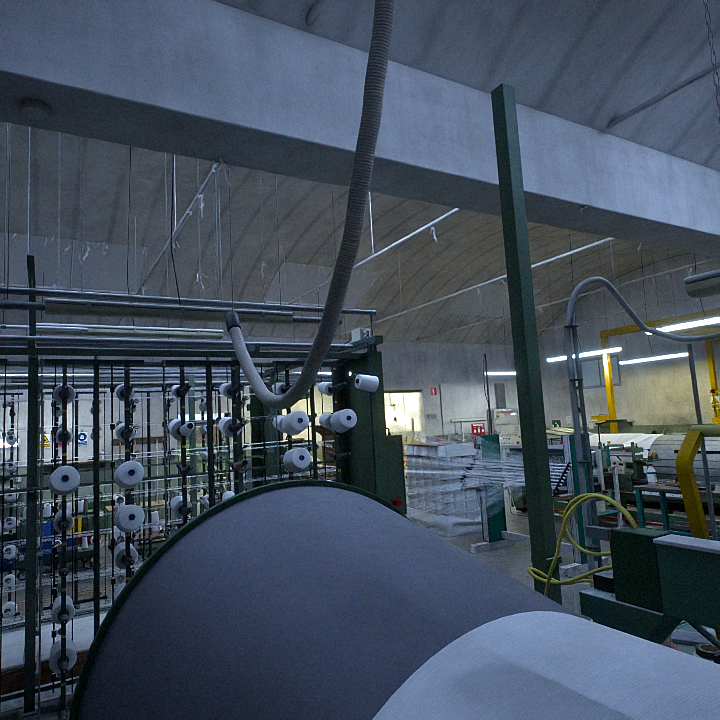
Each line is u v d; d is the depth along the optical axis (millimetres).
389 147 2970
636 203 4068
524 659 859
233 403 3881
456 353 14736
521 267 2157
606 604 1633
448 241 10439
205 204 8122
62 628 3207
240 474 4349
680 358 12360
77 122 2443
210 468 3741
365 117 1627
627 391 13481
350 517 1581
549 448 6797
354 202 1688
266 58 2659
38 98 2256
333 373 4308
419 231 5933
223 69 2539
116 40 2310
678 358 12399
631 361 12268
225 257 9691
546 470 2086
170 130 2549
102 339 3604
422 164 3072
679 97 3991
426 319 13496
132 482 3304
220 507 1762
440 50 3110
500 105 2246
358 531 1465
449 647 944
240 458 4365
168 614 1402
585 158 3827
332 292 1801
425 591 1128
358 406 4692
